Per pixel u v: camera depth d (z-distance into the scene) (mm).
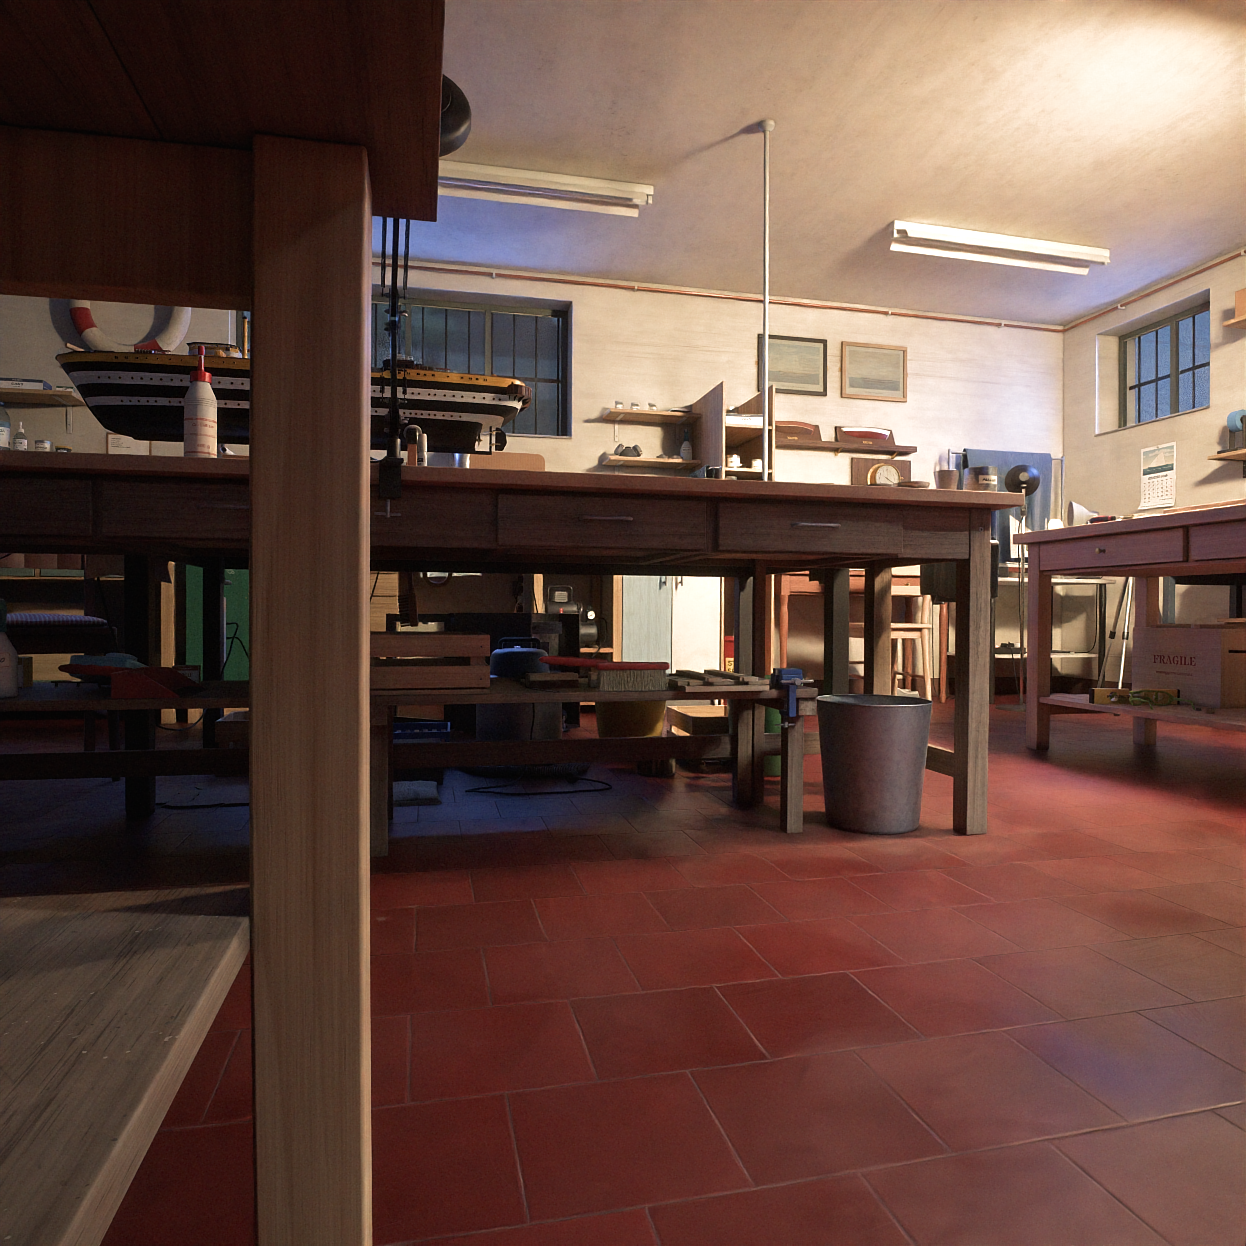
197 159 461
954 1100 872
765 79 2966
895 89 3013
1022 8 2586
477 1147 792
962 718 1952
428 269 4531
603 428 4796
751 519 1791
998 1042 992
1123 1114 843
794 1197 725
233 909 467
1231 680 2794
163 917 453
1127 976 1172
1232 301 4307
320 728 463
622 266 4611
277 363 455
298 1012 462
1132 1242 667
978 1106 861
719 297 4943
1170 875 1631
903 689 5111
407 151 472
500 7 2612
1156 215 3932
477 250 4411
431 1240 671
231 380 1696
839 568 2460
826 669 2493
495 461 2451
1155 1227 683
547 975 1177
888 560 2290
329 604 463
